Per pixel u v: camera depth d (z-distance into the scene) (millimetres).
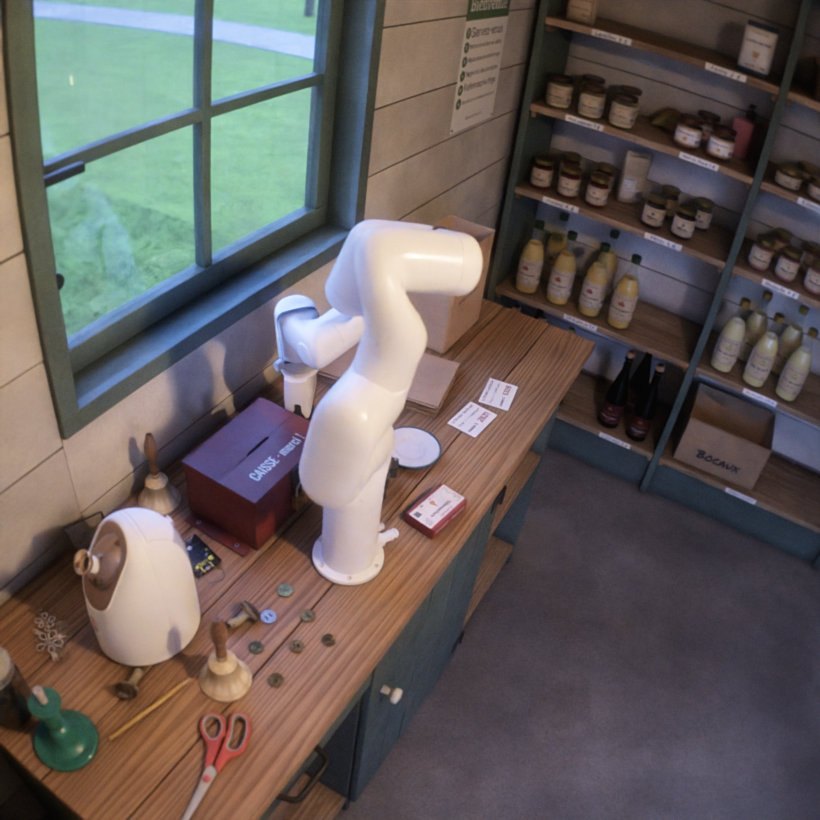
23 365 972
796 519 2504
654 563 2531
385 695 1433
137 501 1312
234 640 1111
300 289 1602
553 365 1822
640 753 1927
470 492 1438
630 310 2515
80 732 921
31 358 982
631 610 2354
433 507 1359
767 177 2056
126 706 986
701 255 2234
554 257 2706
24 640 1039
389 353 944
